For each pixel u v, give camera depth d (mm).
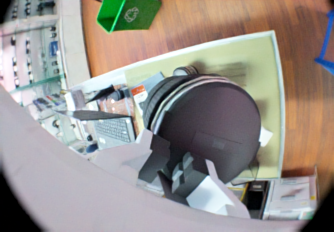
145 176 70
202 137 91
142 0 1274
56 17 1892
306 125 1039
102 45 2161
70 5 2063
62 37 2003
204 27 1354
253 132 99
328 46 783
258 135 101
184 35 1477
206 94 88
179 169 83
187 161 80
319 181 975
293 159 1150
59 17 1936
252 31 1142
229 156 97
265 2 1003
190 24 1415
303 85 1003
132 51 1872
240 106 94
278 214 771
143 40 1746
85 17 2279
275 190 975
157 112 96
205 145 92
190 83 100
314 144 1006
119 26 1314
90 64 2444
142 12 1397
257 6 1052
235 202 56
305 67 961
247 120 97
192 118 88
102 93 741
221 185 66
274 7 975
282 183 1009
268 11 1015
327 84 861
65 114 606
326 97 886
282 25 985
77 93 903
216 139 93
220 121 92
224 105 92
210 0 1248
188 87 93
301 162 1102
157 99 107
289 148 1164
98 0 1691
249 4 1083
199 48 484
